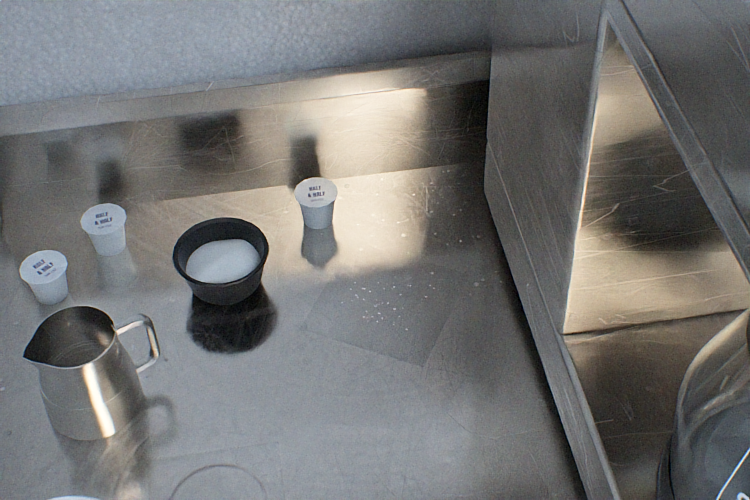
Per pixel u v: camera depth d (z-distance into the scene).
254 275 0.858
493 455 0.779
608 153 0.641
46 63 0.901
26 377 0.834
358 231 0.933
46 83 0.914
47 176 0.925
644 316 0.751
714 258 0.721
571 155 0.661
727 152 0.444
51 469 0.778
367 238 0.928
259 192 0.968
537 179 0.748
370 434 0.793
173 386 0.825
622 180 0.658
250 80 0.913
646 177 0.660
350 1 0.907
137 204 0.961
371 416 0.804
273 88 0.911
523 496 0.756
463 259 0.909
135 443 0.791
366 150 0.961
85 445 0.791
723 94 0.440
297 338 0.855
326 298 0.883
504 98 0.812
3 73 0.901
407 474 0.770
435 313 0.870
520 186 0.799
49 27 0.878
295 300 0.882
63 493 0.764
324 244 0.924
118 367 0.772
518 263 0.837
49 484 0.769
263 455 0.783
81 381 0.755
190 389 0.823
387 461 0.777
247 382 0.827
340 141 0.950
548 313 0.772
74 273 0.906
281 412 0.808
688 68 0.471
